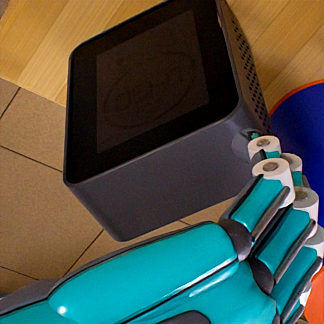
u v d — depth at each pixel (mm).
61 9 302
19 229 1529
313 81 335
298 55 325
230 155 244
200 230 163
